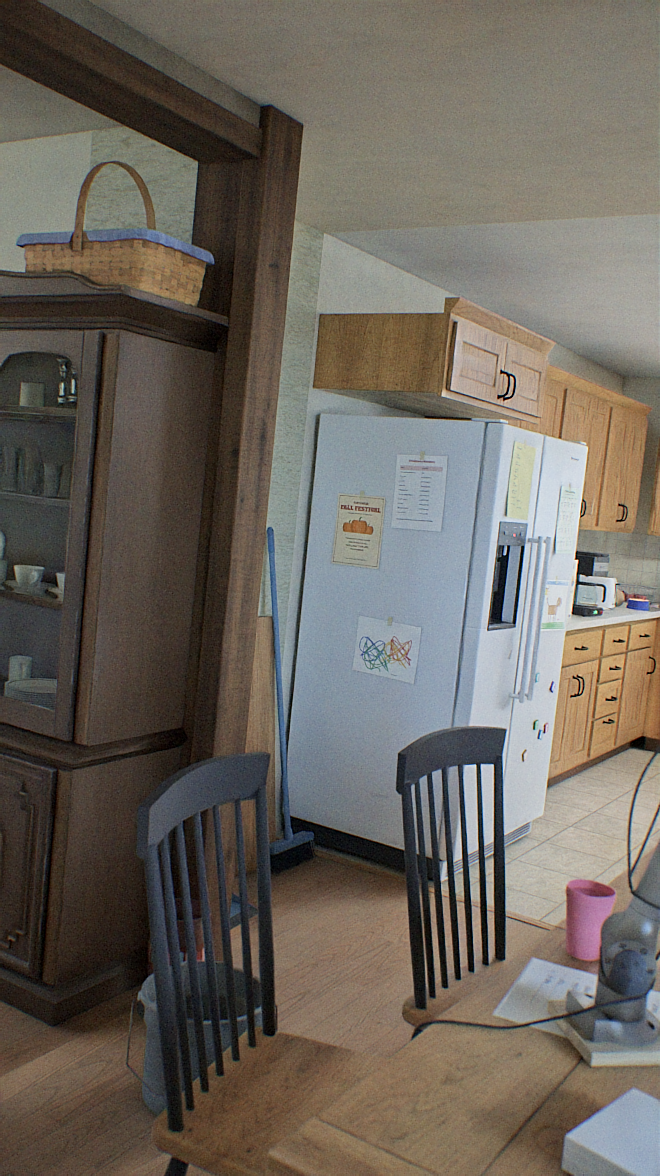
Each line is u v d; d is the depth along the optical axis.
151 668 2.897
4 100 2.995
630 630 6.169
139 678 2.861
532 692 4.247
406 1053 1.304
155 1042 2.388
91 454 2.675
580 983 1.548
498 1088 1.246
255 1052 1.837
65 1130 2.314
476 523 3.891
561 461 4.330
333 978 3.166
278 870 3.973
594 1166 1.075
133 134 3.097
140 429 2.735
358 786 4.185
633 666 6.322
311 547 4.273
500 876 2.324
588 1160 1.079
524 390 4.492
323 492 4.234
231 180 2.904
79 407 2.681
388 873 4.090
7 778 2.795
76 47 2.274
